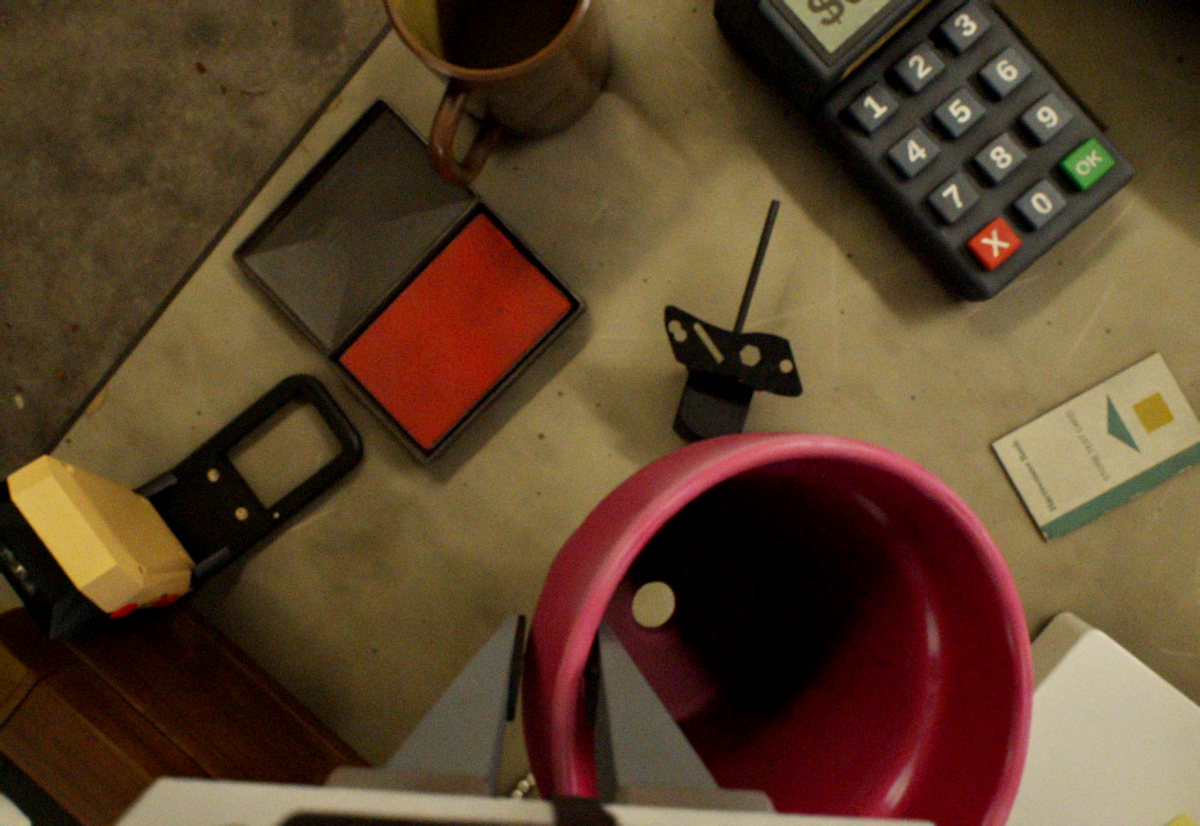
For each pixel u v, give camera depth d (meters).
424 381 0.391
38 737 0.322
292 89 1.157
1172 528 0.379
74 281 1.200
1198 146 0.369
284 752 0.382
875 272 0.384
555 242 0.396
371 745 0.418
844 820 0.104
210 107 1.168
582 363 0.398
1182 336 0.374
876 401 0.387
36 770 0.323
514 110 0.343
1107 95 0.371
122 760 0.320
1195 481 0.377
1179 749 0.357
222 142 1.169
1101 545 0.382
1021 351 0.380
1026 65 0.341
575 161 0.393
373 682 0.416
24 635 0.333
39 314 1.208
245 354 0.413
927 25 0.348
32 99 1.190
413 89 0.398
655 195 0.391
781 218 0.387
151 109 1.176
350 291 0.403
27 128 1.193
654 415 0.397
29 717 0.322
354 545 0.413
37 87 1.189
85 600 0.289
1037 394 0.381
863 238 0.384
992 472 0.385
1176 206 0.371
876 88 0.346
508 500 0.405
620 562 0.190
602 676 0.176
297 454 0.413
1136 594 0.382
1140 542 0.381
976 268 0.351
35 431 1.218
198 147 1.173
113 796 0.321
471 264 0.386
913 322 0.384
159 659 0.374
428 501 0.409
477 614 0.410
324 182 0.401
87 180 1.190
